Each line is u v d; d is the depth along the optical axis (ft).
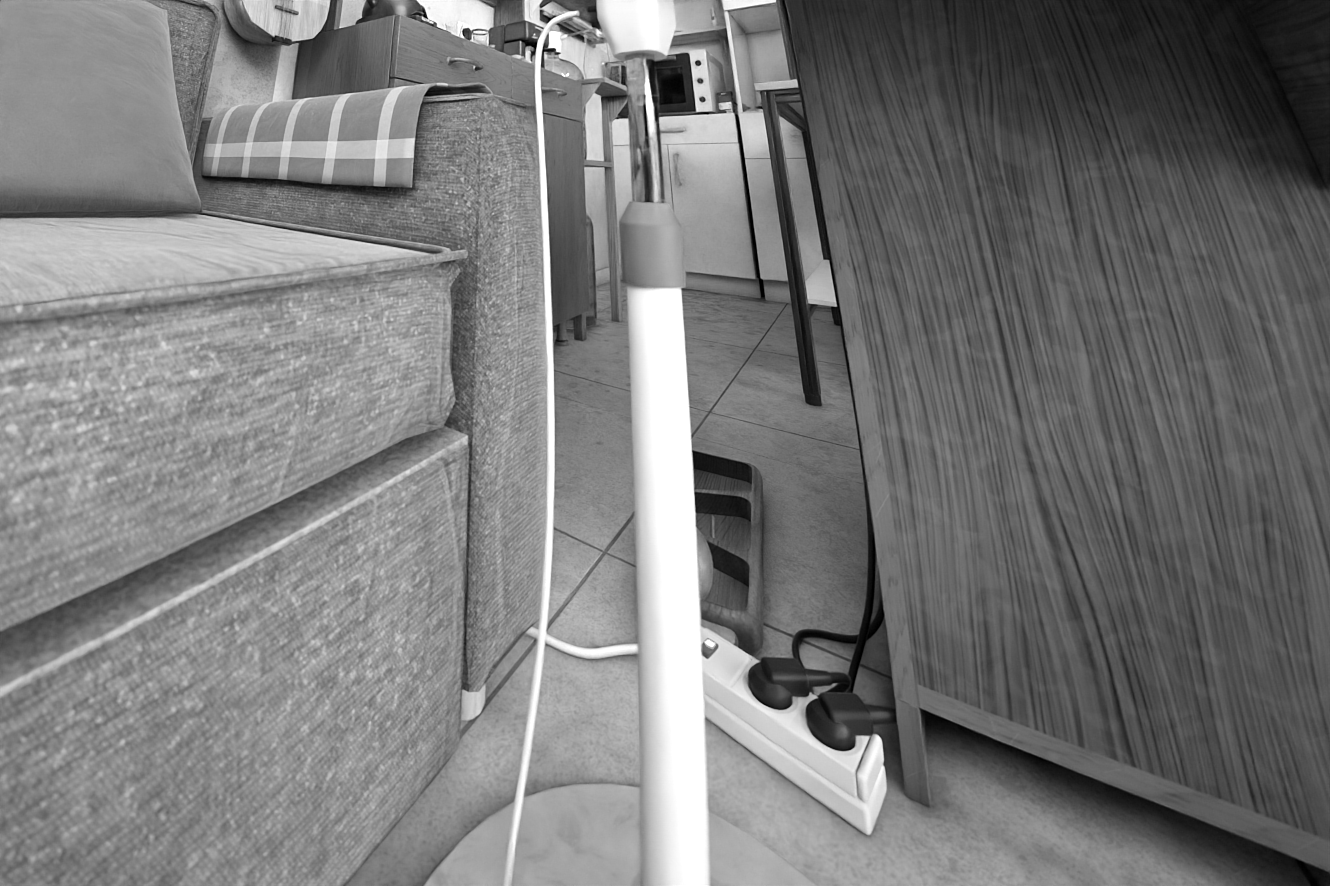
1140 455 1.160
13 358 0.738
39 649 0.723
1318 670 0.902
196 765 0.786
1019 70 1.523
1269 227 1.135
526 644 1.717
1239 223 1.168
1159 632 1.053
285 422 1.033
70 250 1.188
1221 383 1.114
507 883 0.957
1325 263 1.065
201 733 0.803
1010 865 1.038
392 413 1.275
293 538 1.025
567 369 4.465
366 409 1.203
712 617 1.718
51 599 0.714
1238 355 1.110
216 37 3.207
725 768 1.304
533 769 1.308
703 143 8.435
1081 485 1.205
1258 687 0.942
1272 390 1.062
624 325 5.921
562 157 5.385
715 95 8.978
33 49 1.969
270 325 1.064
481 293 1.680
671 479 0.985
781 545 2.231
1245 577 1.003
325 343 1.146
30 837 0.621
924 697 1.249
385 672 1.093
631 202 1.224
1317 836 0.837
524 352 1.735
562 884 0.986
